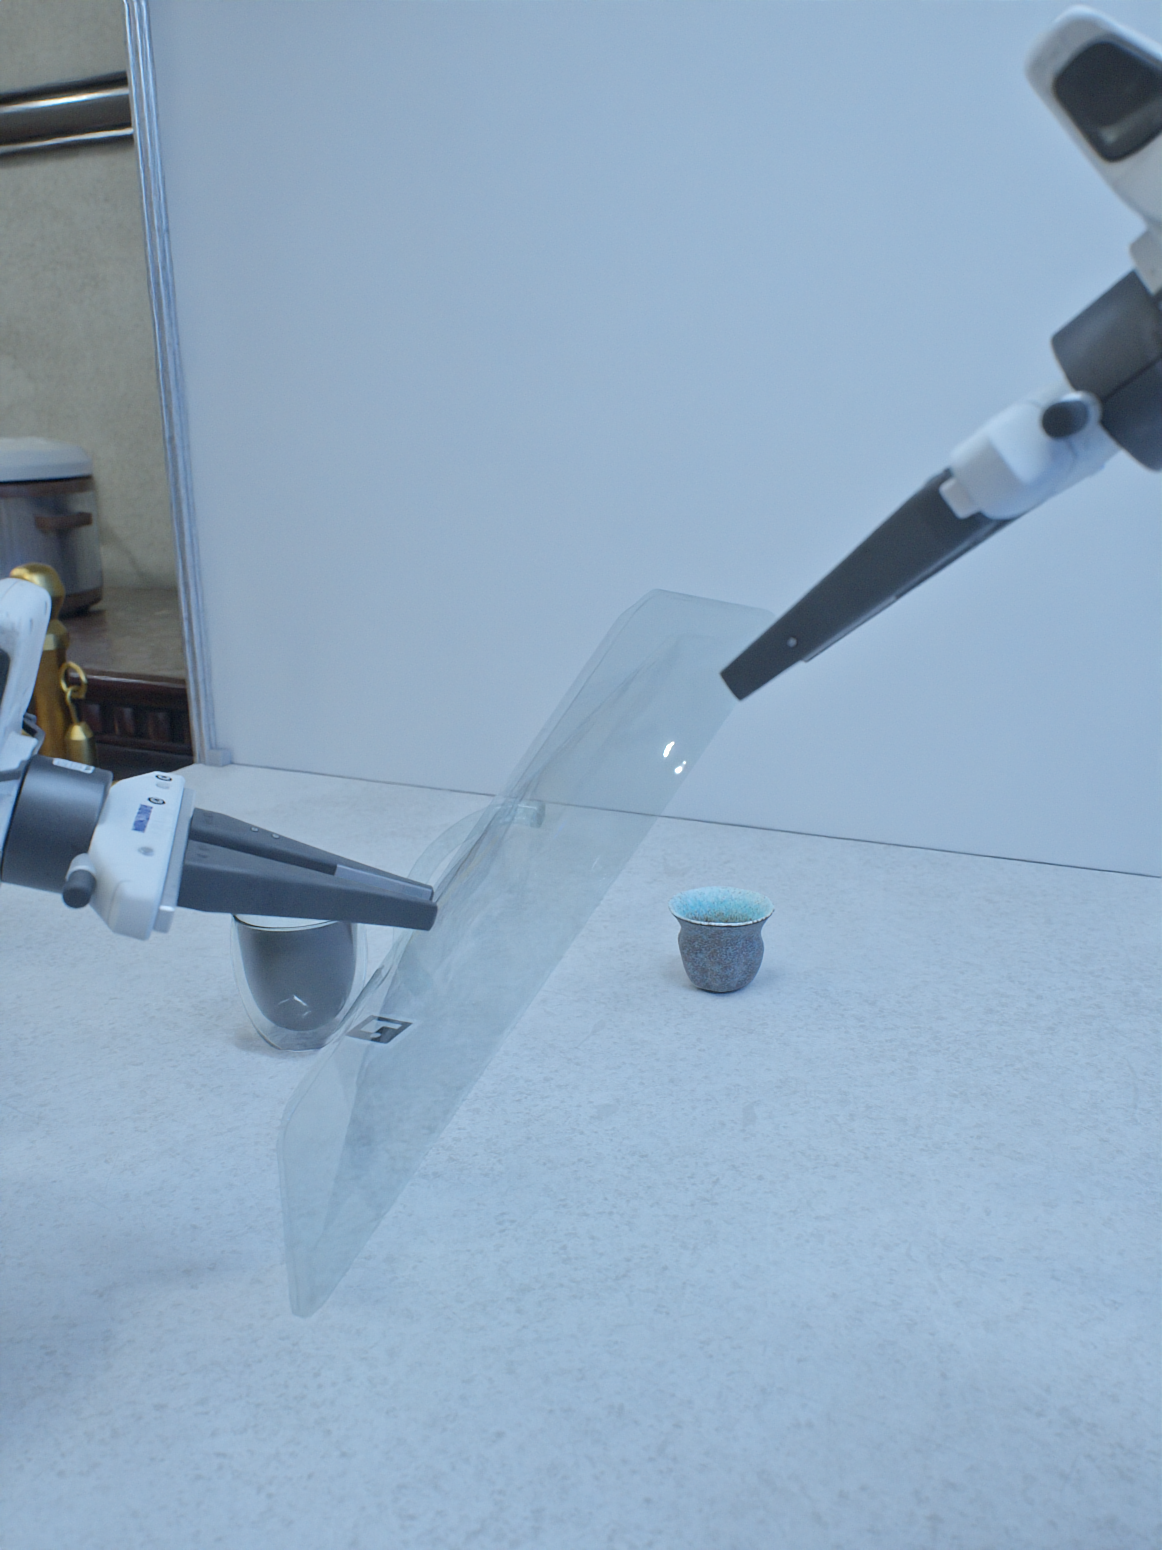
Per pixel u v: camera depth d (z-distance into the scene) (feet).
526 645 4.375
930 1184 2.272
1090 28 1.121
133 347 8.257
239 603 4.843
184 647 4.921
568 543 4.218
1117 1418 1.746
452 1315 1.965
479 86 3.970
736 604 4.028
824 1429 1.736
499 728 4.499
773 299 3.756
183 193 4.509
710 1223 2.175
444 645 4.511
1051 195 3.393
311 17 4.147
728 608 4.042
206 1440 1.735
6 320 8.679
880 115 3.518
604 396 4.044
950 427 3.638
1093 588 3.583
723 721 4.141
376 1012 2.951
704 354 3.880
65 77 7.985
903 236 3.568
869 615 1.566
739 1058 2.718
